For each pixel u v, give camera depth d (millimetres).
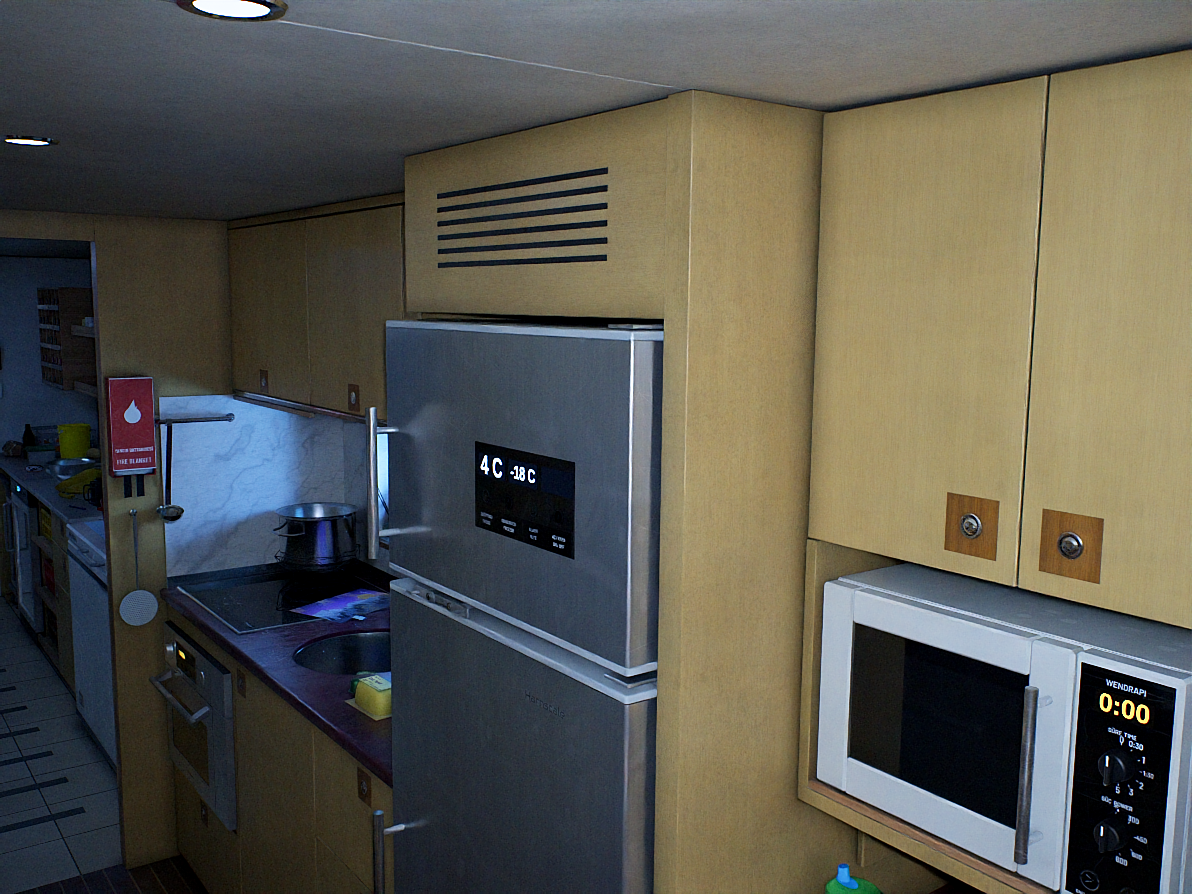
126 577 3338
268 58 1107
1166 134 1021
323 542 3426
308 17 944
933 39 995
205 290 3383
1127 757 1092
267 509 3577
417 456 1770
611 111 1367
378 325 2563
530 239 1537
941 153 1221
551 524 1459
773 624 1416
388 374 1836
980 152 1181
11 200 2769
